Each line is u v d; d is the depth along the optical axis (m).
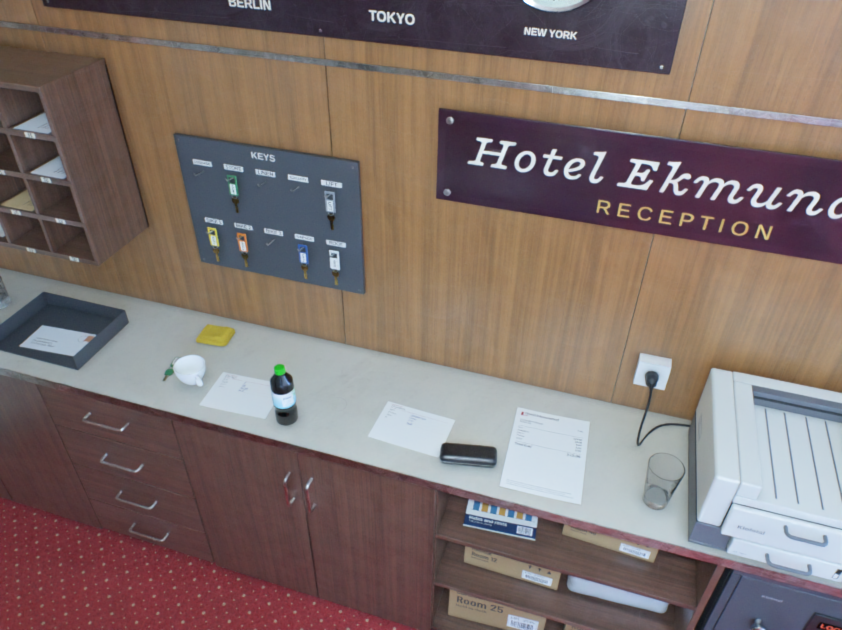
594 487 1.767
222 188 1.964
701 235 1.592
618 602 2.047
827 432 1.656
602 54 1.441
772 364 1.771
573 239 1.734
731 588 1.713
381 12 1.531
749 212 1.526
